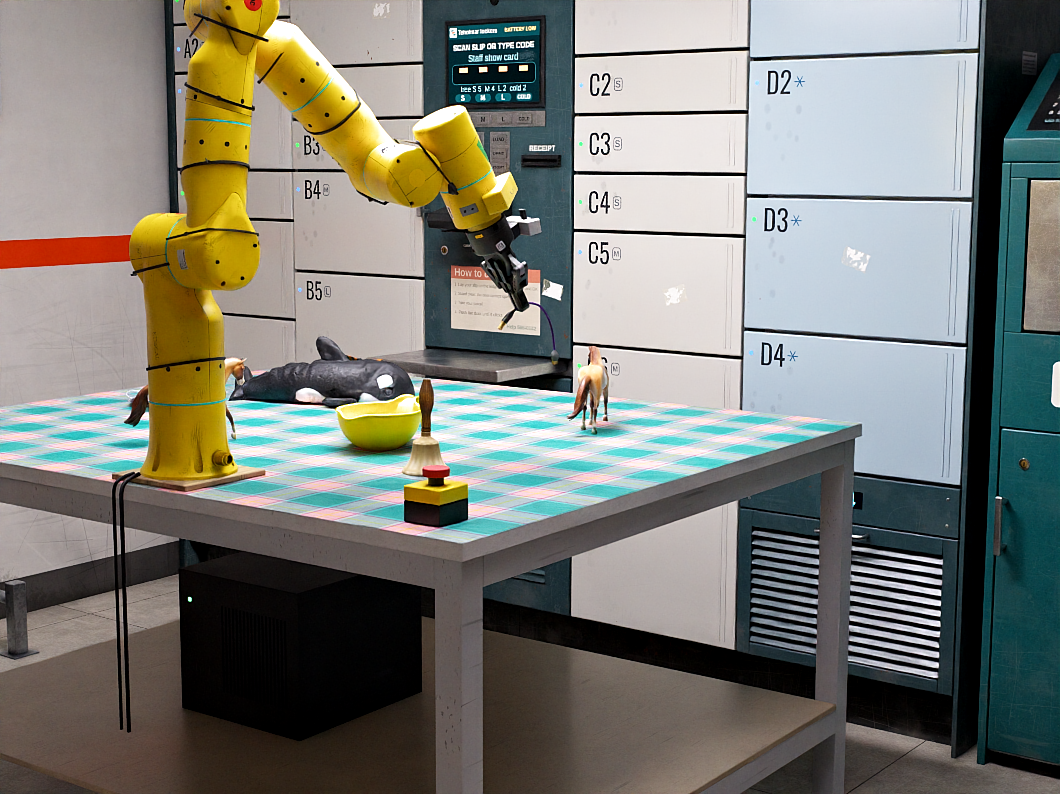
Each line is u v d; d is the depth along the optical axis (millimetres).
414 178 2711
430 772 2963
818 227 3749
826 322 3764
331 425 3253
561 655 3663
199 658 3258
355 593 3211
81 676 3506
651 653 4252
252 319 4914
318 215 4701
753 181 3837
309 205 4718
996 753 3695
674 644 4205
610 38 4033
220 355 2676
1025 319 3480
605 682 3475
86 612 4861
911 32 3562
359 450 2975
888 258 3654
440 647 2318
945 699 3766
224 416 2701
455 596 2291
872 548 3768
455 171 2745
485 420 3320
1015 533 3546
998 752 3692
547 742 3117
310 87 2704
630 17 3991
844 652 3350
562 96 4140
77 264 4892
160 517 2638
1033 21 3674
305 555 2455
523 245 4267
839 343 3750
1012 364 3509
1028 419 3501
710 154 3899
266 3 2578
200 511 2566
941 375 3609
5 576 4786
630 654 4293
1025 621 3555
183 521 2607
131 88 4994
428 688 3433
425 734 3158
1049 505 3494
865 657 3812
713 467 2820
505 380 4052
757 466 2948
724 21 3837
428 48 4386
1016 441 3522
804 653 3897
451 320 4443
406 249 4513
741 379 3925
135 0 4977
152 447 2674
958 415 3595
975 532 3666
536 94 4179
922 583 3709
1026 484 3519
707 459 2895
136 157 5032
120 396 3641
